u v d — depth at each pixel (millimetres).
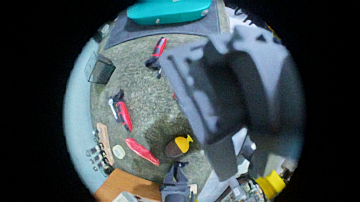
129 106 198
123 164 247
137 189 188
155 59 161
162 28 146
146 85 188
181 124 208
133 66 175
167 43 163
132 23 129
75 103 118
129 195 186
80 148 132
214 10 119
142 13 90
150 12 92
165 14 101
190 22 141
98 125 194
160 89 191
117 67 172
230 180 1162
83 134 160
